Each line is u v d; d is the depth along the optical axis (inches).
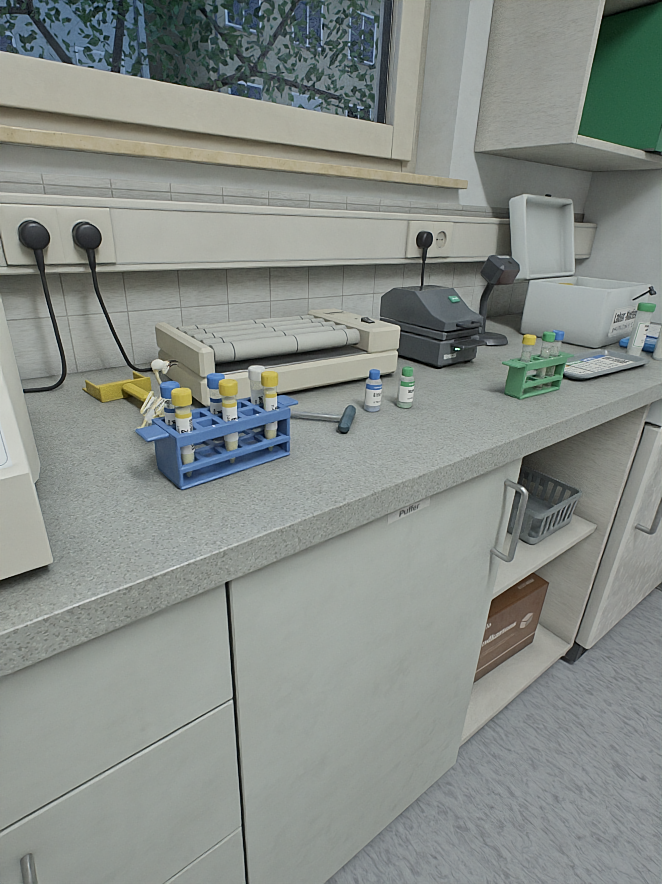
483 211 53.74
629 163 54.12
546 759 46.20
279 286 41.73
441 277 53.35
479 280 57.40
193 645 18.69
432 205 48.97
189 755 20.73
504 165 53.62
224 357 28.44
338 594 23.15
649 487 45.78
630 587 54.77
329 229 40.26
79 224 28.86
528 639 52.20
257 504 19.53
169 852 22.20
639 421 42.45
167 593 16.07
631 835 40.65
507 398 32.63
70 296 32.54
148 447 23.90
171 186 33.93
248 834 25.70
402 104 47.59
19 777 16.06
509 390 32.94
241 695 21.43
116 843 19.91
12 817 16.43
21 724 15.43
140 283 34.90
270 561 18.46
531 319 50.79
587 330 46.82
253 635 20.55
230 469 21.80
